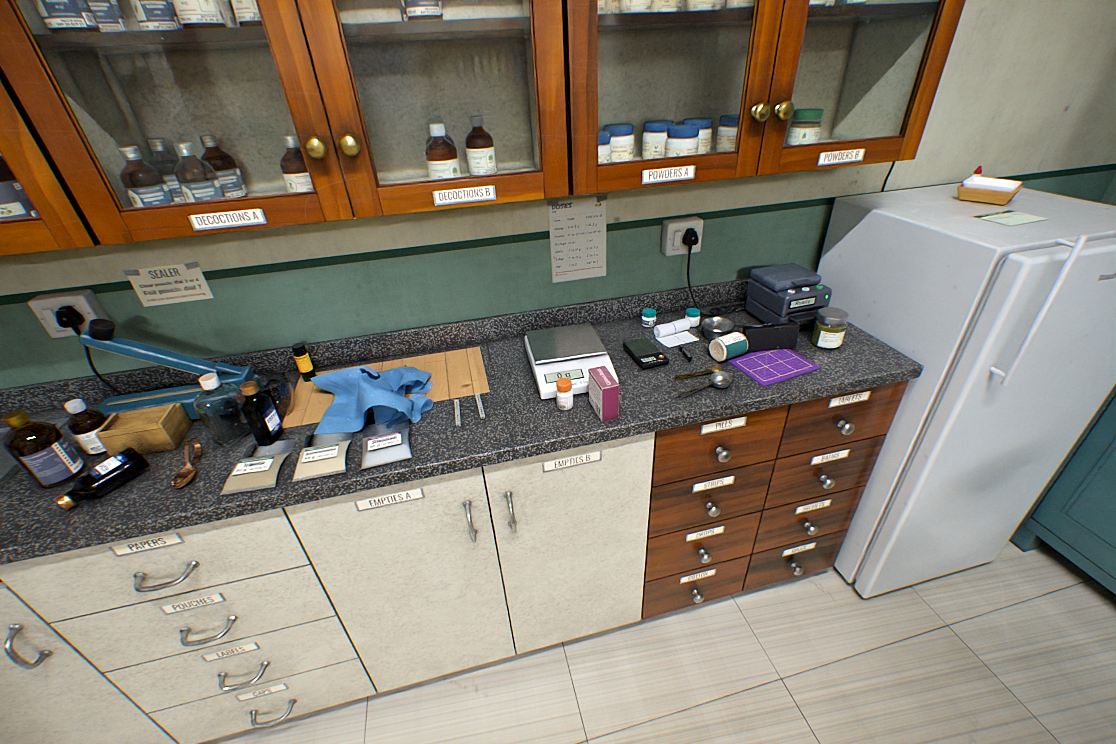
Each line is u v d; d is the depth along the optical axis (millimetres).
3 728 1101
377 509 1038
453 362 1320
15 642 986
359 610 1189
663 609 1535
